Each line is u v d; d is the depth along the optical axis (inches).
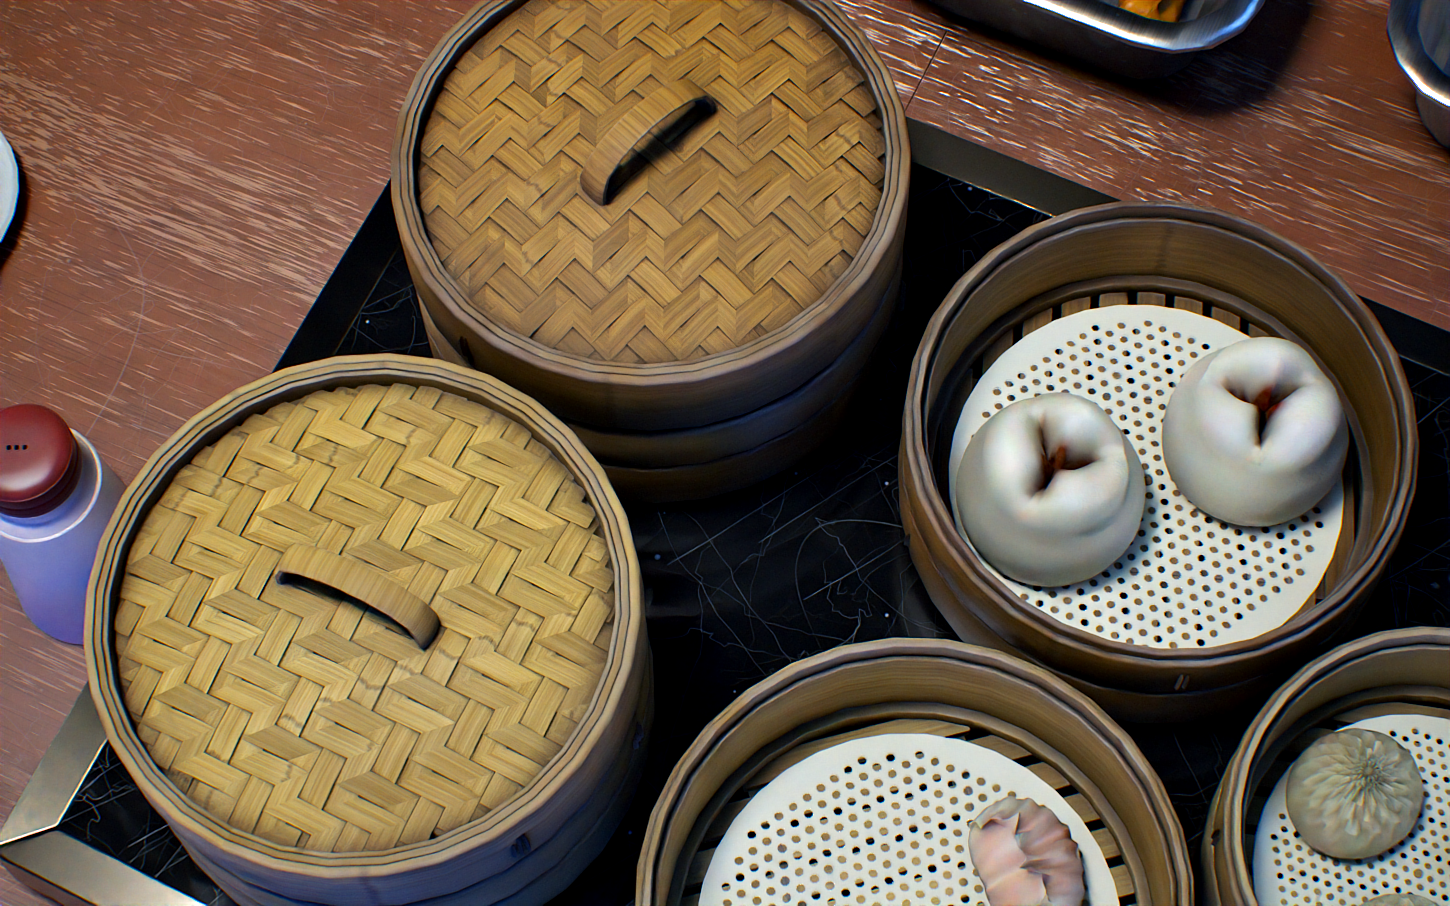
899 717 34.40
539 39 35.35
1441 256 39.86
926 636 35.51
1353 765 32.72
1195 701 33.73
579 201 33.98
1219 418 34.06
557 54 35.16
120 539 32.16
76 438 35.57
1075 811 33.79
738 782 33.87
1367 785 32.53
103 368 39.73
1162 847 31.74
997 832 32.86
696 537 36.26
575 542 32.11
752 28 35.32
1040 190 38.52
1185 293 36.94
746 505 36.45
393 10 42.47
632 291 33.53
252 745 30.98
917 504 34.00
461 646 31.33
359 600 31.55
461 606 31.60
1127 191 40.53
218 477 32.64
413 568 31.78
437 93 35.23
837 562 36.03
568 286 33.57
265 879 30.87
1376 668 33.44
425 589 31.60
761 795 33.97
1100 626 34.91
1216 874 32.39
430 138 34.80
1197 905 33.73
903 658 32.92
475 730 30.95
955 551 33.43
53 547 35.15
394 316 37.95
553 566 31.93
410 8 42.48
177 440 32.69
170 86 41.98
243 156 41.33
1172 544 35.40
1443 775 33.76
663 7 35.47
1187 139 40.92
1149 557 35.26
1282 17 41.90
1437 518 36.03
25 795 34.87
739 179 34.03
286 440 32.81
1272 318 36.60
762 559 36.09
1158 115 41.13
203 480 32.64
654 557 36.15
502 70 35.11
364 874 30.16
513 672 31.28
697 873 33.59
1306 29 41.78
